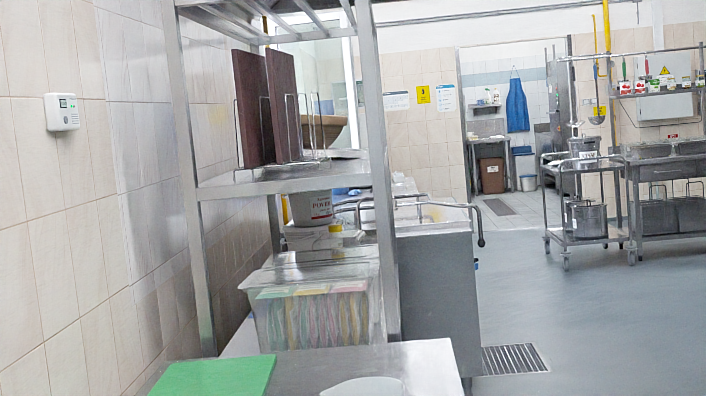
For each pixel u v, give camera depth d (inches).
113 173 94.16
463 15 371.05
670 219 287.15
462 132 376.30
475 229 392.18
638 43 368.60
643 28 367.82
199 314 98.45
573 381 175.29
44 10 79.14
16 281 68.39
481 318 232.65
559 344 201.78
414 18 372.19
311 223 147.74
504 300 250.55
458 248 167.14
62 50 82.63
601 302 237.13
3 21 70.39
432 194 380.02
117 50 99.56
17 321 67.92
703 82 296.51
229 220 155.17
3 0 70.75
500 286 269.51
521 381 178.42
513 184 546.79
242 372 87.87
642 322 213.39
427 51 373.31
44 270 73.88
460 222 171.16
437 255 167.49
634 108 371.67
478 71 543.59
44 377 71.91
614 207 376.73
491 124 545.03
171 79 95.66
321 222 148.14
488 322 227.80
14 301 67.73
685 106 364.03
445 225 171.37
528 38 370.77
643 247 310.12
